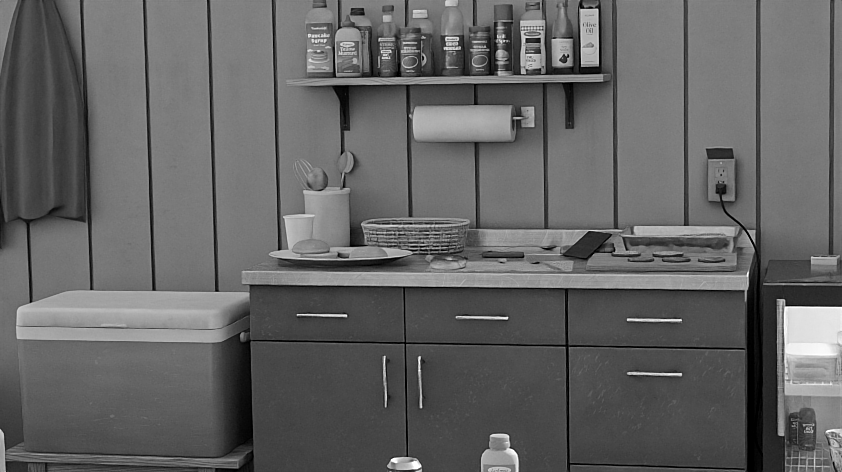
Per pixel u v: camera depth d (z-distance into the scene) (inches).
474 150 208.35
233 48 213.11
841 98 199.21
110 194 218.17
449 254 188.86
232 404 195.88
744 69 201.08
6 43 217.11
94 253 219.37
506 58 203.35
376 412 189.05
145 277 218.32
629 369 183.04
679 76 202.64
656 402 182.80
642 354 182.61
